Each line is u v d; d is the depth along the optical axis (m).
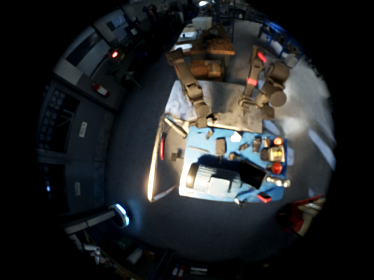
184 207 1.260
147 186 1.454
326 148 0.637
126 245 0.920
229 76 1.518
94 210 1.215
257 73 0.337
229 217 1.074
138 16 1.069
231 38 1.605
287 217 0.631
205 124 0.421
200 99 0.380
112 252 0.758
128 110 1.907
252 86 0.416
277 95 0.174
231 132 0.607
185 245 1.082
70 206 0.701
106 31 0.701
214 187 0.374
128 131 1.774
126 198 1.503
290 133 1.056
